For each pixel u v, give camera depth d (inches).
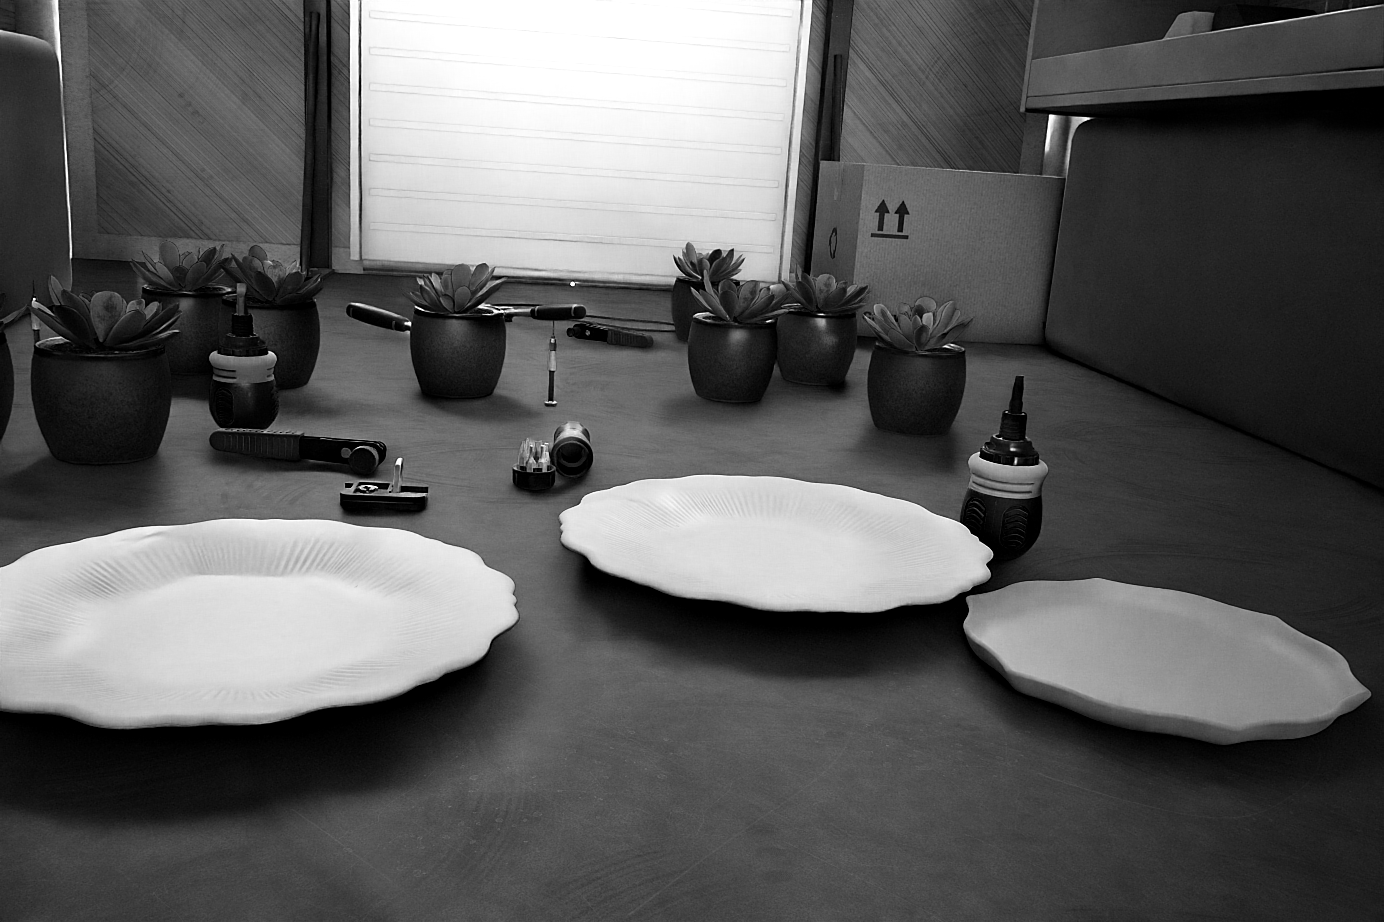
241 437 38.36
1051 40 67.90
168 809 18.97
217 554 28.24
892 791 21.02
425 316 48.74
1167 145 59.25
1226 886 18.89
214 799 19.33
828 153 90.74
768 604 26.41
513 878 17.82
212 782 19.82
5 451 37.66
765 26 88.20
